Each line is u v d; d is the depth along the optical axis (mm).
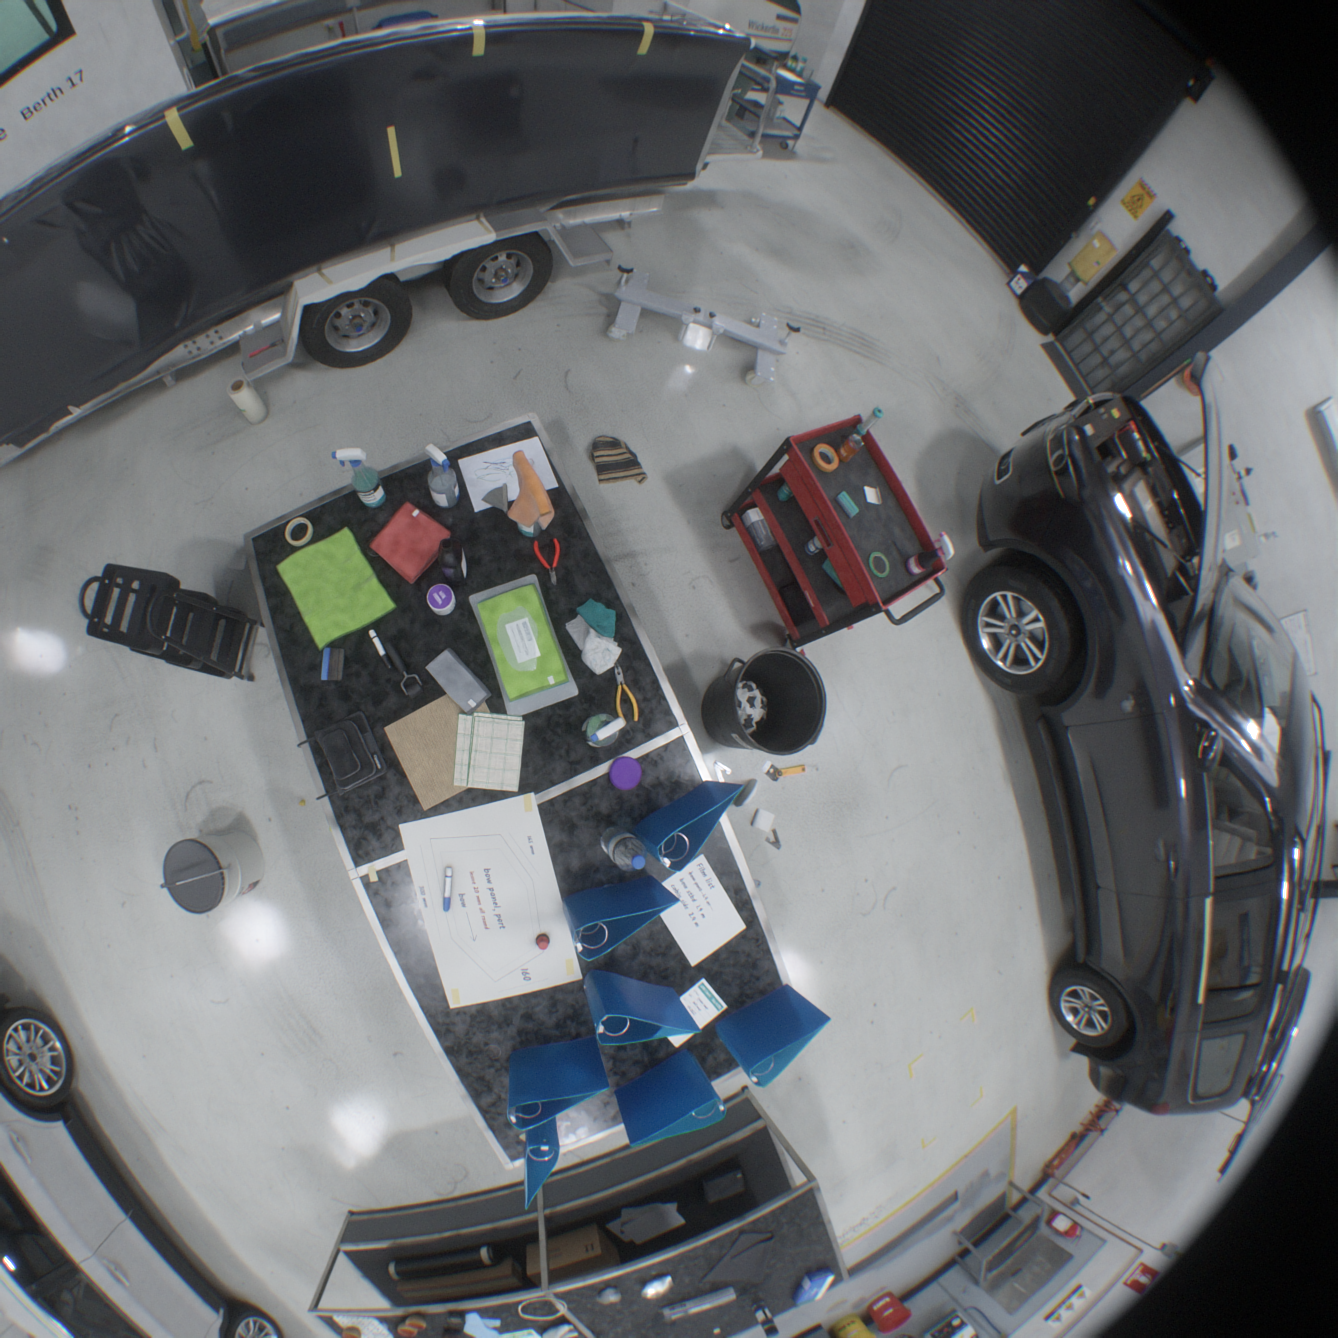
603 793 1477
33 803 2141
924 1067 1860
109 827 2146
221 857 1826
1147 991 1006
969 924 2069
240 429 2668
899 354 2936
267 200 1488
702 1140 1659
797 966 2065
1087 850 1656
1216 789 1138
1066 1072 1667
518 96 1436
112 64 669
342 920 2107
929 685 2388
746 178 3397
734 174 3402
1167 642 1095
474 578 1615
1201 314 1303
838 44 3221
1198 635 1044
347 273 2064
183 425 2683
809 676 1947
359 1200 1700
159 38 685
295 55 957
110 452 2651
